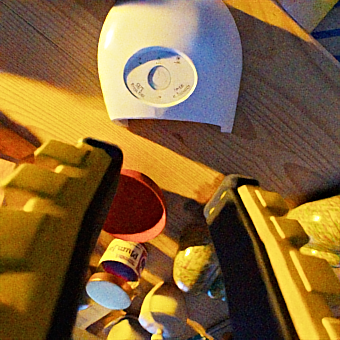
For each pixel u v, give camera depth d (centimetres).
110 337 51.4
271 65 21.0
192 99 18.1
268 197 6.5
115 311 52.5
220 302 41.8
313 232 22.3
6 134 30.2
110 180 5.1
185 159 28.1
